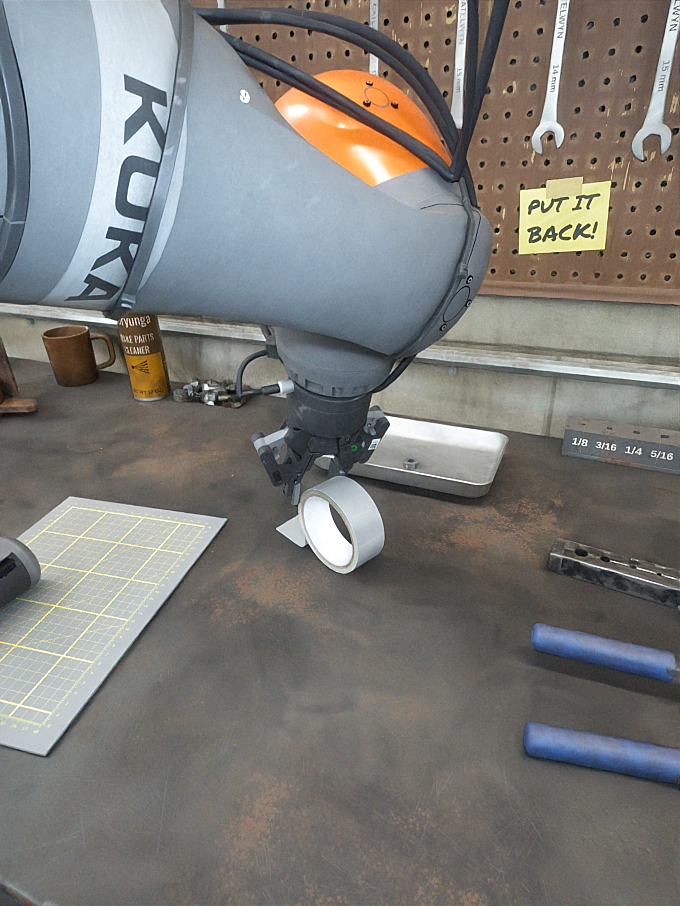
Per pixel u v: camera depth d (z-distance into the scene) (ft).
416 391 3.016
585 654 1.475
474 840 1.196
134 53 0.648
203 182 0.741
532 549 2.008
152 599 1.838
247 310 0.929
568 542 1.921
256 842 1.207
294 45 2.439
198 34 0.733
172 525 2.192
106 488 2.478
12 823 1.265
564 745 1.300
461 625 1.710
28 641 1.704
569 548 1.893
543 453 2.603
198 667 1.610
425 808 1.254
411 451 2.571
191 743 1.409
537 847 1.181
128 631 1.721
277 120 0.800
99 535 2.154
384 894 1.118
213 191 0.755
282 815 1.252
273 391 1.540
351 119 1.060
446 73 2.259
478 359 2.721
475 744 1.378
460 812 1.244
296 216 0.834
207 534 2.132
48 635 1.722
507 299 2.619
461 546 2.037
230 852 1.193
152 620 1.777
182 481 2.505
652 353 2.477
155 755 1.386
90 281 0.748
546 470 2.472
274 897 1.121
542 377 2.714
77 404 3.309
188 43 0.692
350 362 1.355
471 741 1.385
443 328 1.176
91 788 1.323
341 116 1.059
